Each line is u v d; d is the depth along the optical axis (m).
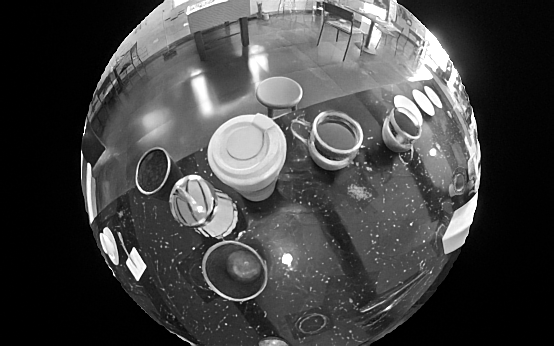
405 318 0.524
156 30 1.749
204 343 0.165
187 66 1.965
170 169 0.254
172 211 0.191
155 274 0.247
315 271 0.275
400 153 0.372
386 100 0.444
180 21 1.967
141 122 1.582
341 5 2.628
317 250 0.292
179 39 2.372
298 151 0.369
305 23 2.562
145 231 0.288
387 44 2.539
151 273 0.246
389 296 0.217
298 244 0.297
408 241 0.286
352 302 0.241
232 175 0.200
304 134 0.385
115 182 1.271
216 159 0.203
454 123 0.449
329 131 0.302
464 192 0.305
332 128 0.305
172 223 0.302
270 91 1.083
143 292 0.210
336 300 0.247
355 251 0.288
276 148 0.209
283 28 2.401
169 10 1.456
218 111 1.590
